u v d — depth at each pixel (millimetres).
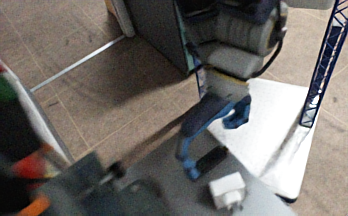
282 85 1581
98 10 2685
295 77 1823
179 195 627
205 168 637
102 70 2203
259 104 1538
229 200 534
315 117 1329
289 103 1507
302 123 1404
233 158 652
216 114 409
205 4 426
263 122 1471
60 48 2459
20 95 271
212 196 602
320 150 1523
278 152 1364
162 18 1761
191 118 426
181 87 1955
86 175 423
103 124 1897
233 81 392
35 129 236
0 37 2716
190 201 615
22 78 2322
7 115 205
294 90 1547
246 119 583
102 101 2018
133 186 621
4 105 201
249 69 381
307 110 1316
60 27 2639
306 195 1408
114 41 2375
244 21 366
